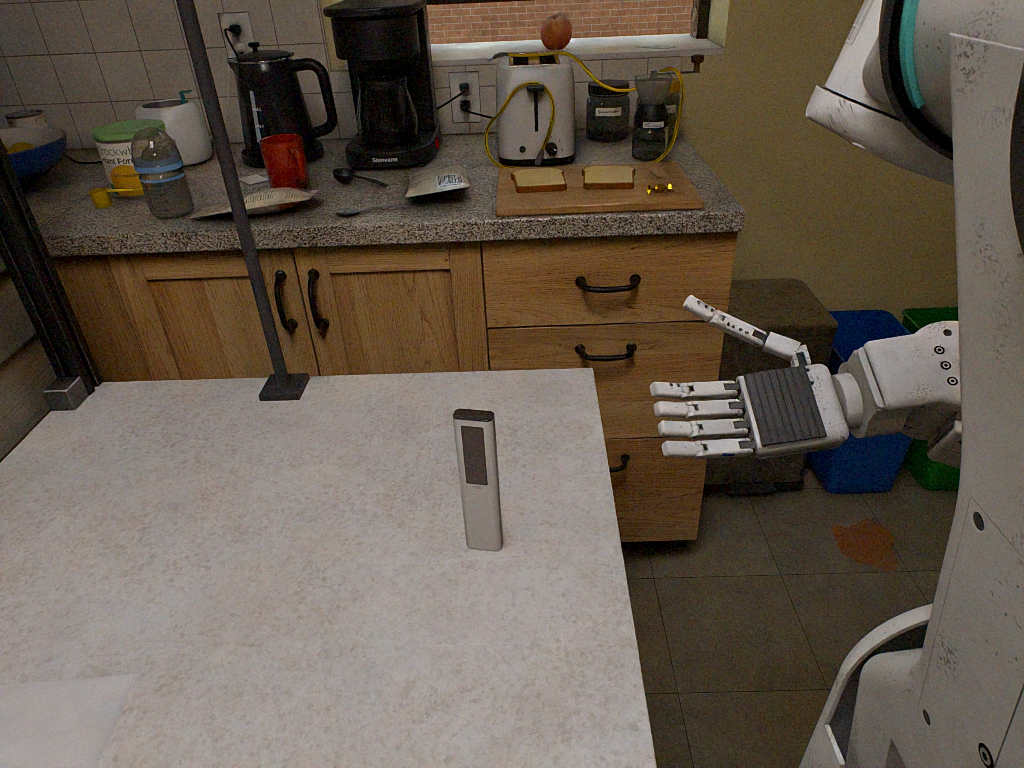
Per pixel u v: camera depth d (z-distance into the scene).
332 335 1.358
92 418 1.018
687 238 1.254
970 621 0.237
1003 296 0.194
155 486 0.883
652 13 7.916
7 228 0.928
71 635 0.695
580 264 1.280
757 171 1.802
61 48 1.641
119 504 0.857
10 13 1.602
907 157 0.300
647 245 1.261
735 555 1.750
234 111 1.717
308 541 0.792
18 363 0.976
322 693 0.630
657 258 1.274
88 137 1.750
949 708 0.261
